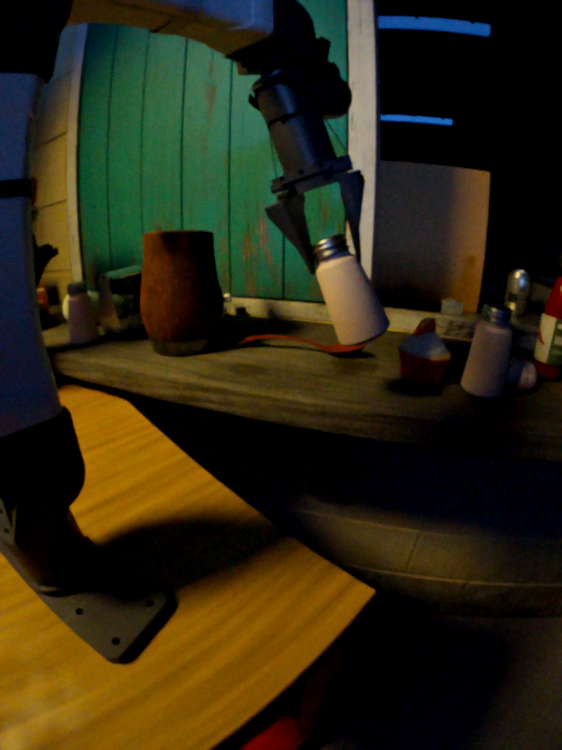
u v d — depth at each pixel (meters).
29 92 0.104
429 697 0.622
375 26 0.437
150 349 0.517
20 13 0.070
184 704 0.136
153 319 0.458
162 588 0.219
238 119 0.577
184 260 0.437
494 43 1.299
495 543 0.735
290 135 0.281
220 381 0.415
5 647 0.134
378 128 0.546
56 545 0.181
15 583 0.188
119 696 0.131
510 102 2.105
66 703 0.115
